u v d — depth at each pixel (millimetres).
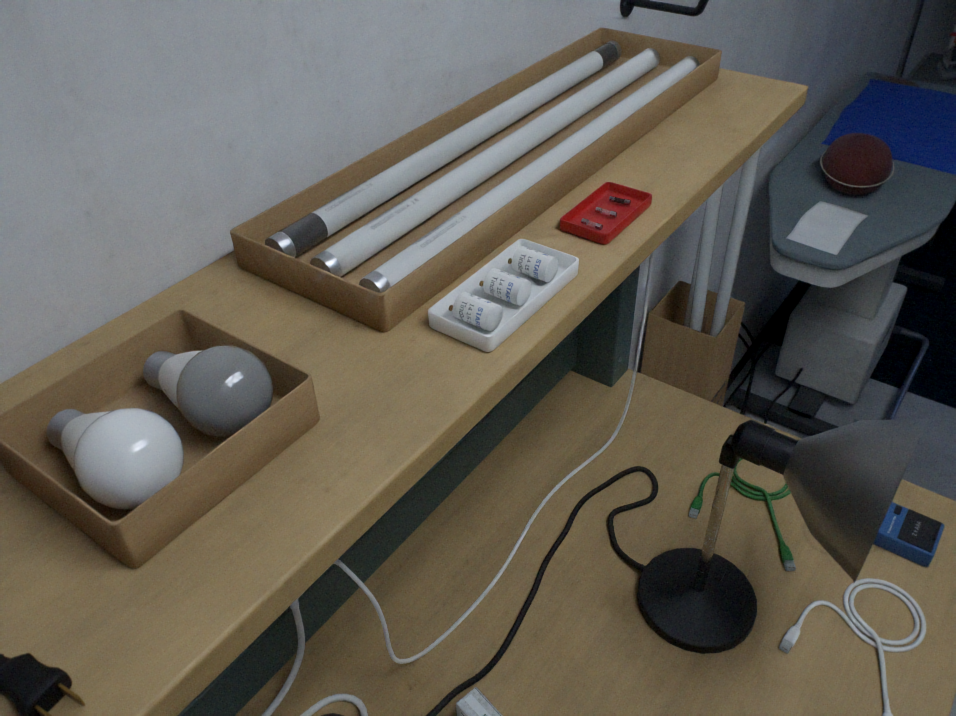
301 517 487
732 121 919
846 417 2576
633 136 869
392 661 1000
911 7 2975
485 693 965
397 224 709
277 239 683
